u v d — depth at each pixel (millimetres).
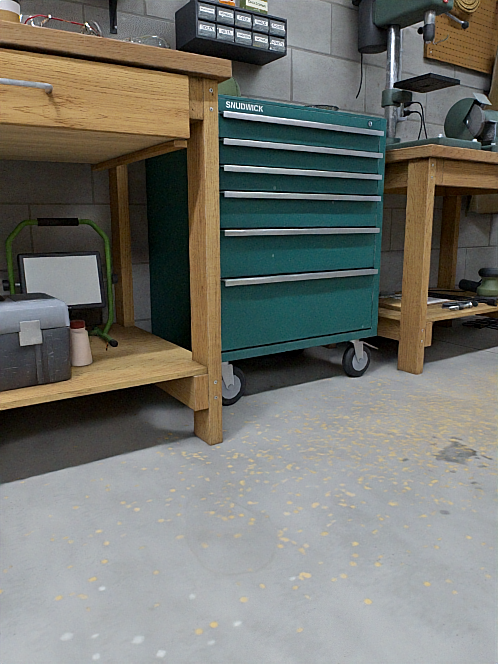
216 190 1187
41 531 939
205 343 1254
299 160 1546
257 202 1491
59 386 1119
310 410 1539
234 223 1462
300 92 2064
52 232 1647
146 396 1667
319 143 1575
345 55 2153
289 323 1630
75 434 1370
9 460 1220
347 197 1640
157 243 1725
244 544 902
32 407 1569
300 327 1658
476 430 1383
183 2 1746
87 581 807
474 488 1084
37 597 771
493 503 1025
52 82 947
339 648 677
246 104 1418
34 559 860
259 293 1549
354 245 1724
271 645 683
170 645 684
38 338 1096
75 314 1731
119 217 1671
